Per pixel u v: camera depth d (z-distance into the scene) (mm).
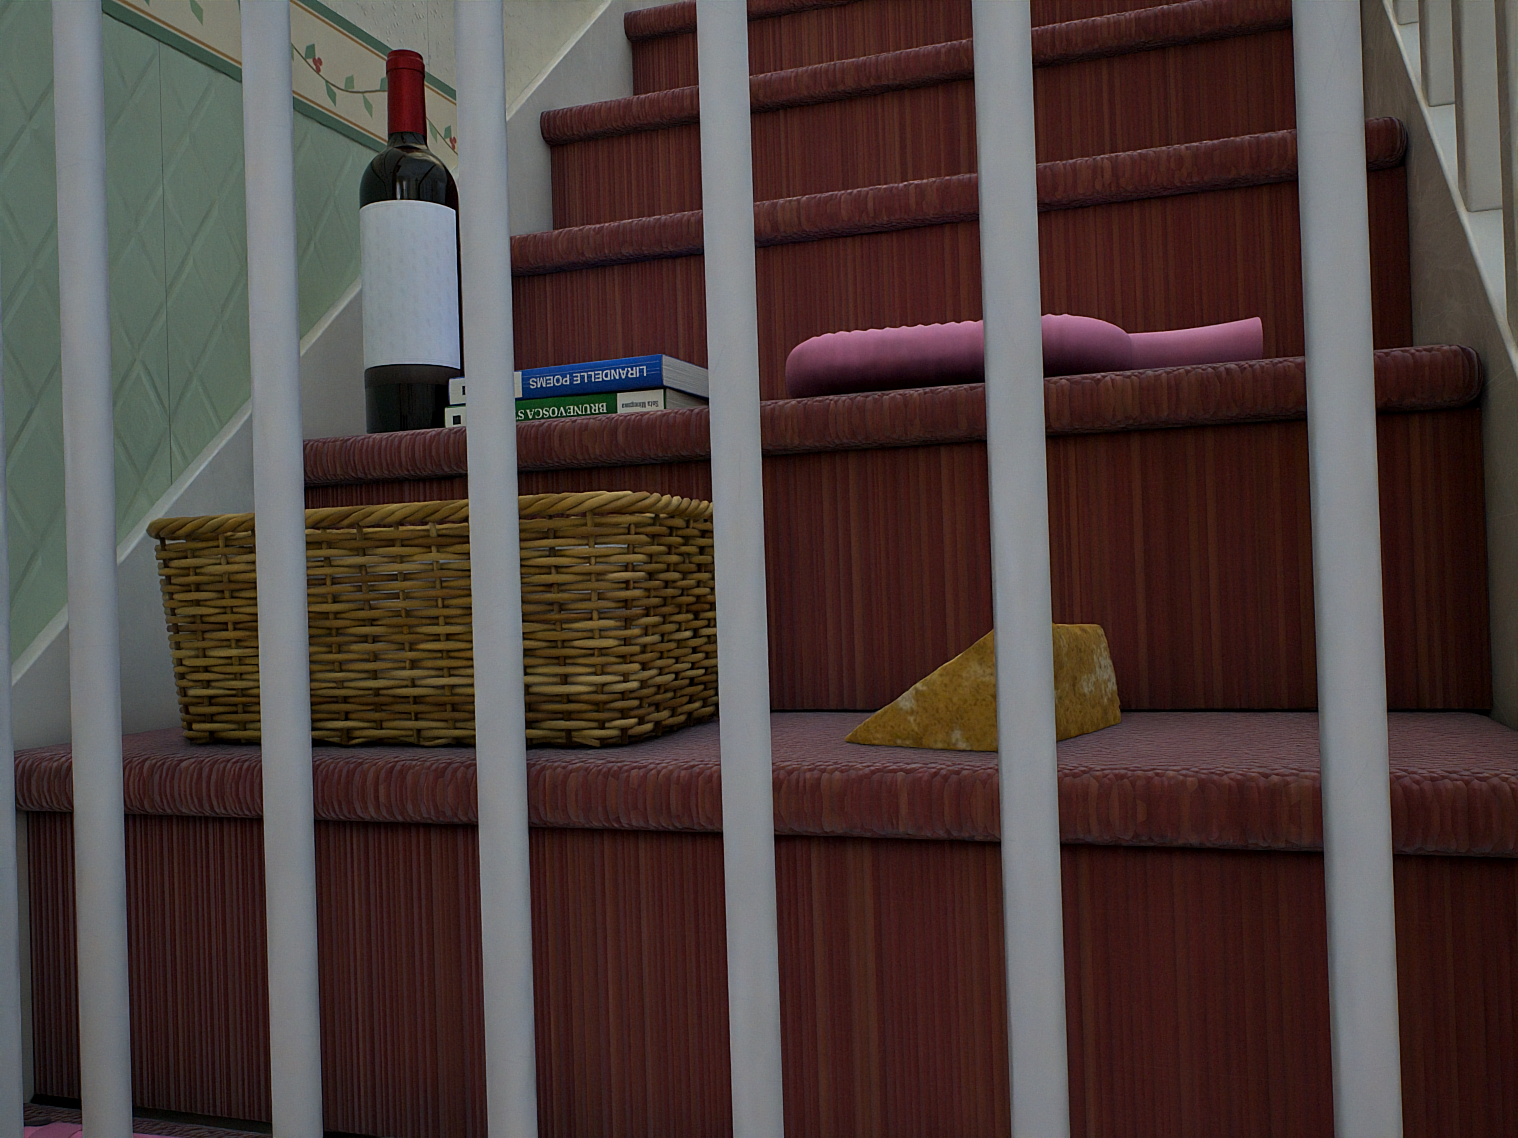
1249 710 777
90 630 344
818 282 1061
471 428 305
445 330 973
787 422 811
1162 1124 544
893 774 563
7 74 772
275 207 325
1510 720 666
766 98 1294
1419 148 867
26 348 778
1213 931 538
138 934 722
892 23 1501
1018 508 263
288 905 323
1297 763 528
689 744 664
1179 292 970
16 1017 368
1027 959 263
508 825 303
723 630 285
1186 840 523
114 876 346
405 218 960
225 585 707
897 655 811
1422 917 512
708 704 755
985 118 266
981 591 793
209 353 922
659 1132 619
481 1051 651
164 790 689
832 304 1058
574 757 626
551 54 1437
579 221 1382
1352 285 243
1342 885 244
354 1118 676
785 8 1530
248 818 698
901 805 558
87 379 345
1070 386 756
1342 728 244
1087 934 554
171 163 894
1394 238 922
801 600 831
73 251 345
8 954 367
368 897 673
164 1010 716
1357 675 243
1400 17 958
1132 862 548
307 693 329
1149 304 977
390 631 680
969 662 600
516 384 934
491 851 303
